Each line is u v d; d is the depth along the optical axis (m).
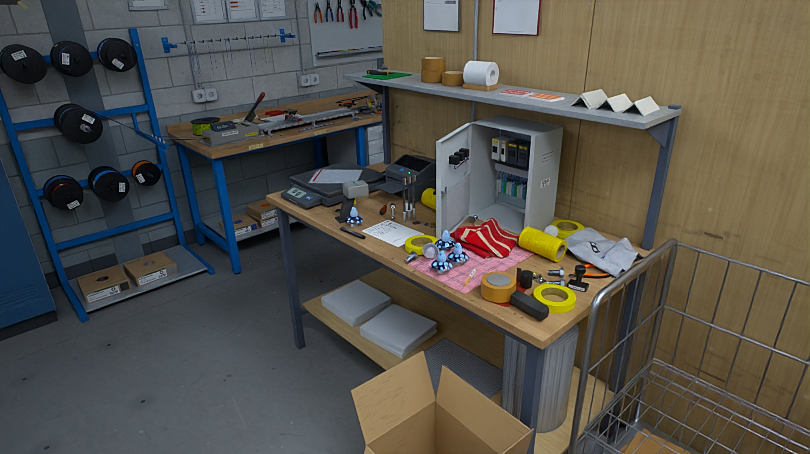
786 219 1.538
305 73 4.250
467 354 2.335
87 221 3.469
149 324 3.041
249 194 4.233
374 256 1.886
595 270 1.721
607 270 1.686
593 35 1.808
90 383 2.586
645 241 1.836
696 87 1.612
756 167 1.555
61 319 3.111
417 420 1.740
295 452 2.166
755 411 1.779
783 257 1.574
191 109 3.714
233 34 3.757
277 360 2.713
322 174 2.481
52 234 3.351
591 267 1.740
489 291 1.546
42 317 3.035
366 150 4.060
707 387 1.787
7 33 2.902
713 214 1.688
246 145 3.264
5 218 2.725
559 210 2.137
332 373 2.610
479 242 1.835
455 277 1.693
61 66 2.963
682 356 1.921
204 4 3.557
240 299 3.267
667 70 1.661
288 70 4.139
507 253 1.817
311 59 4.249
